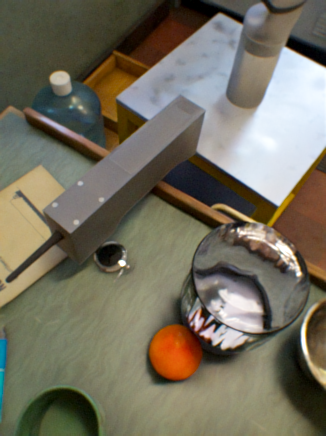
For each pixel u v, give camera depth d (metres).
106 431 0.404
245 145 0.829
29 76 1.318
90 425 0.429
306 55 1.813
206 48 0.971
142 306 0.498
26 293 0.501
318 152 0.828
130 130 0.963
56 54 1.381
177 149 0.519
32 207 0.557
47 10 1.236
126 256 0.519
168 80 0.913
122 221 0.556
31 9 1.176
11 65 1.221
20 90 1.314
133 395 0.449
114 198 0.448
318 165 1.529
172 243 0.542
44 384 0.450
